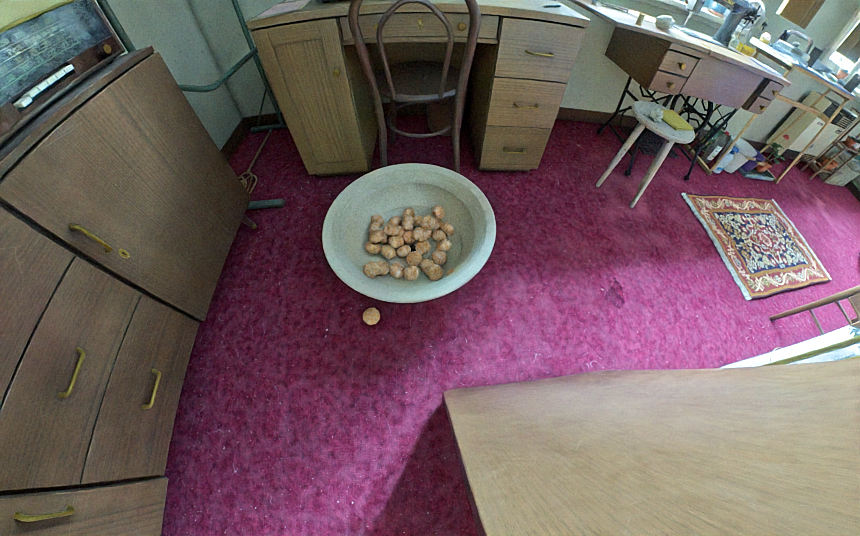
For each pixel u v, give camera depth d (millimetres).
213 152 774
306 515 576
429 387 809
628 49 1020
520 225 1179
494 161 1249
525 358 868
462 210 1084
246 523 537
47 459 226
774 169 1731
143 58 484
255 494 587
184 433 646
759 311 965
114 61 440
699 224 1254
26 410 217
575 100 1602
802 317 941
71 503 237
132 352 459
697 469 127
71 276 336
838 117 1271
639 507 109
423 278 1007
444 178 1058
